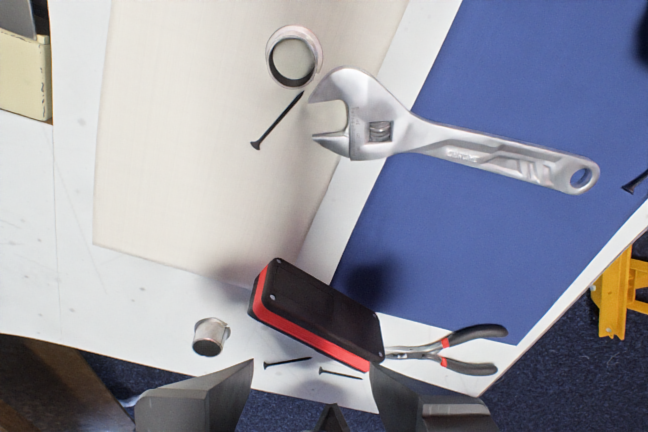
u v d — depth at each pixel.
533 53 0.219
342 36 0.215
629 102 0.234
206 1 0.206
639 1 0.205
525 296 0.325
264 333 0.354
